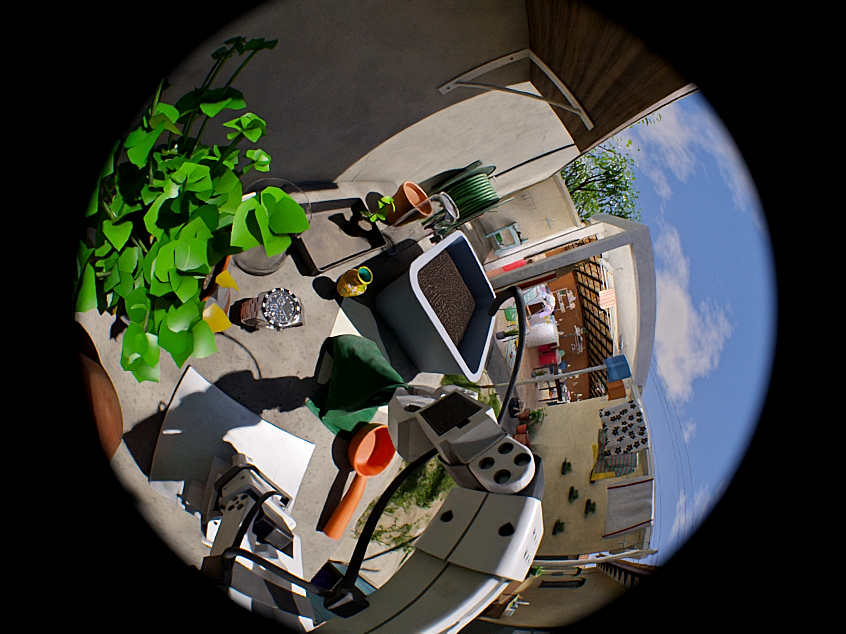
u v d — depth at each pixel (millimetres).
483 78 178
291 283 249
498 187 1950
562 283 6054
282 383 204
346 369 240
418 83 167
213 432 106
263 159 65
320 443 212
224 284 76
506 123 392
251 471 88
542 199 3991
